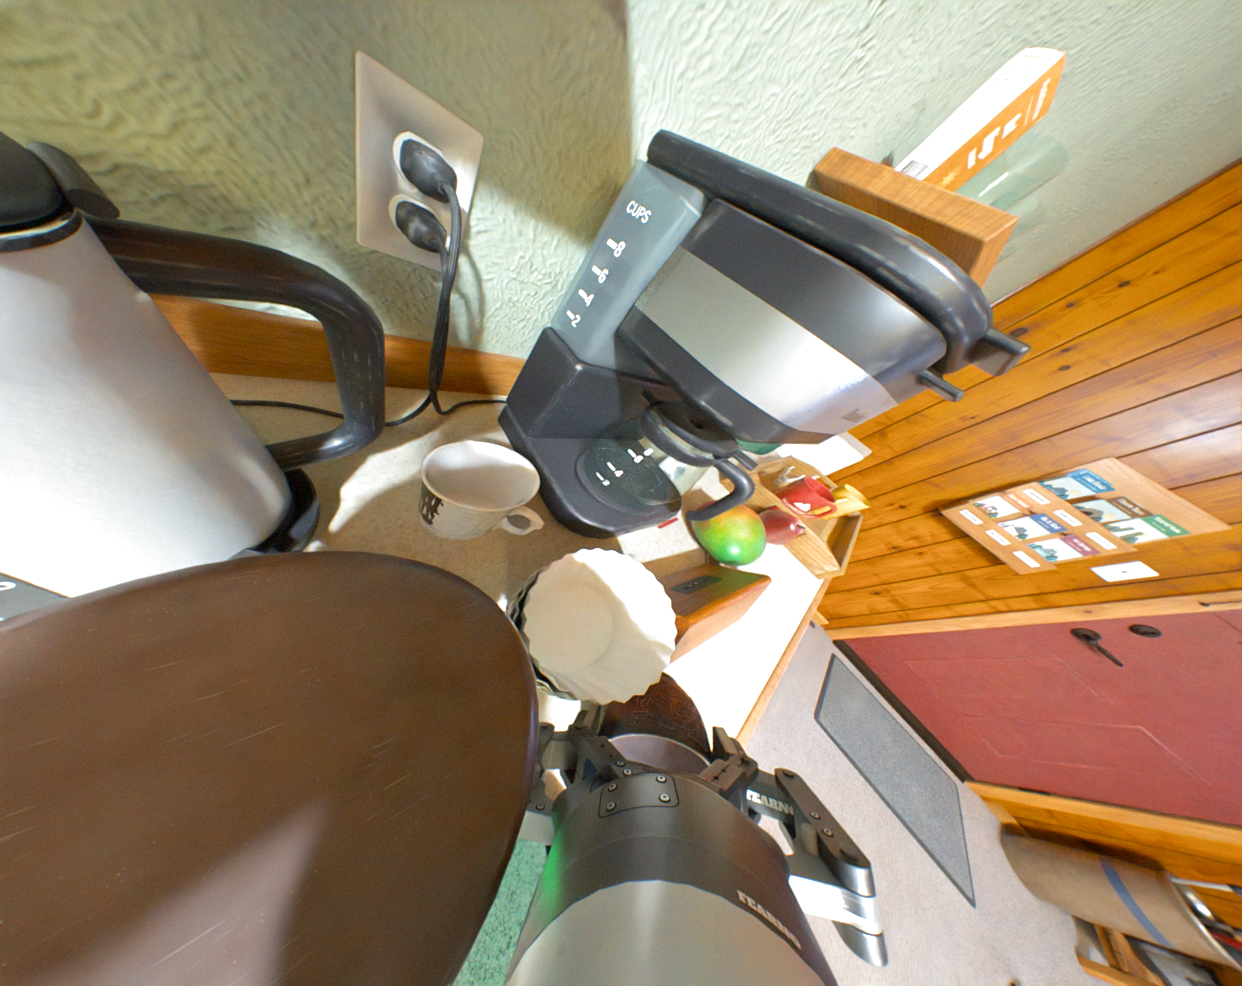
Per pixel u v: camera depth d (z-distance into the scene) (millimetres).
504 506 286
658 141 181
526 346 402
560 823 107
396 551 236
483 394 429
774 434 186
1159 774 1144
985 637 1383
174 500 119
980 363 178
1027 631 1293
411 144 191
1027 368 1158
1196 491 987
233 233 205
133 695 61
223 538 149
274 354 268
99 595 67
